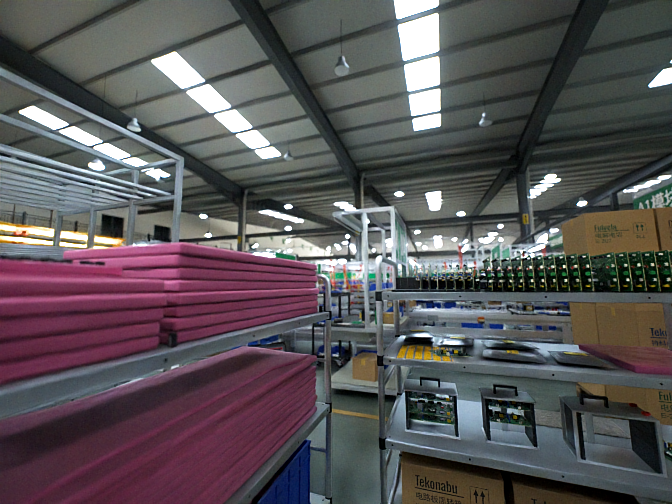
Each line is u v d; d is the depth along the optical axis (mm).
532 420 1158
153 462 599
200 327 736
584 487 1099
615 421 1371
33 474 493
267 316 1009
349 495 1615
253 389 911
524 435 1234
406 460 1275
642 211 2526
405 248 3996
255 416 906
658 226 2479
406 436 1247
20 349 413
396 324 1782
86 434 625
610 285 1047
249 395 872
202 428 698
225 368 1115
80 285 487
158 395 844
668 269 984
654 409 1945
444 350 1277
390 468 1850
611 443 1183
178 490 642
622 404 1133
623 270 1045
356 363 3184
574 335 3006
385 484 1204
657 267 1028
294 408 1144
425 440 1214
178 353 618
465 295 1177
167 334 661
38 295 438
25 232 9427
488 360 1191
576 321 2941
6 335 398
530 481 1134
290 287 1181
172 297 668
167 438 621
